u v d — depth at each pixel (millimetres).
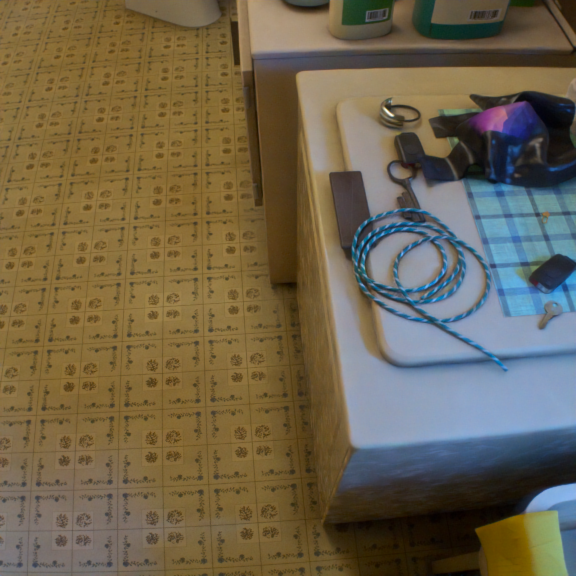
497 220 817
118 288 1839
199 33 2503
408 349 718
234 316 1790
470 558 1103
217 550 1446
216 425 1617
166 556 1436
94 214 1987
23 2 2681
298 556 1440
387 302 751
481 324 735
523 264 780
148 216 1982
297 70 1086
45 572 1405
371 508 1229
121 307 1804
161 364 1709
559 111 846
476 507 1439
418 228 810
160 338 1752
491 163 812
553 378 718
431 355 714
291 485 1534
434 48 1055
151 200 2017
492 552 804
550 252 790
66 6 2645
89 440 1591
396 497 1105
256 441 1595
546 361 730
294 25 1079
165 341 1747
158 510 1496
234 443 1592
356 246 790
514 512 1491
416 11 1044
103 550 1440
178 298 1821
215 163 2102
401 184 850
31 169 2096
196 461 1565
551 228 811
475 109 932
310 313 1167
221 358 1720
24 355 1719
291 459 1570
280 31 1069
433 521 1483
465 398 706
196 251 1909
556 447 810
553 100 837
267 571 1420
